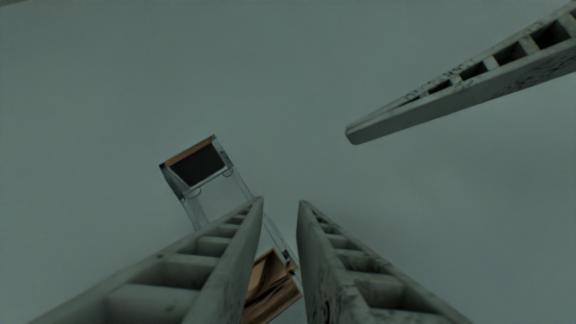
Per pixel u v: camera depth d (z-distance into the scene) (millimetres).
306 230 83
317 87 429
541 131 410
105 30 466
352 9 528
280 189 345
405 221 334
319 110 408
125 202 328
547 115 426
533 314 292
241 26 489
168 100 403
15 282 282
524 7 560
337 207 338
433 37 501
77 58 433
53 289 281
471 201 351
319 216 89
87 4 496
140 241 308
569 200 358
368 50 476
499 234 332
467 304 294
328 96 422
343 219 331
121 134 372
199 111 396
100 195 330
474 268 312
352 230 325
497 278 308
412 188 355
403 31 505
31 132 366
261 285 104
